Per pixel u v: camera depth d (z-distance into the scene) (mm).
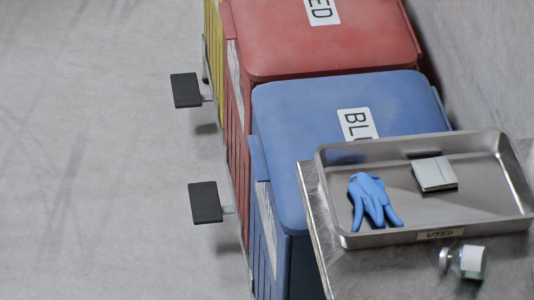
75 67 3339
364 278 1681
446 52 2400
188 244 2879
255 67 2298
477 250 1657
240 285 2792
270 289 2289
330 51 2326
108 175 3039
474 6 2196
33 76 3307
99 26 3473
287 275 2096
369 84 2255
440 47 2438
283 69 2300
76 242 2875
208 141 3138
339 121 2178
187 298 2760
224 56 2725
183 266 2829
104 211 2950
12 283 2780
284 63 2301
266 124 2176
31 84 3283
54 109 3212
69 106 3222
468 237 1742
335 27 2376
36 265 2820
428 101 2231
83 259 2837
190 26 3484
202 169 3063
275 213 2121
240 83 2460
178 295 2766
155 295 2764
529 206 1760
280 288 2149
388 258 1709
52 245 2866
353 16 2403
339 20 2392
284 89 2241
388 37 2359
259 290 2477
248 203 2546
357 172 1830
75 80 3300
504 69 2066
